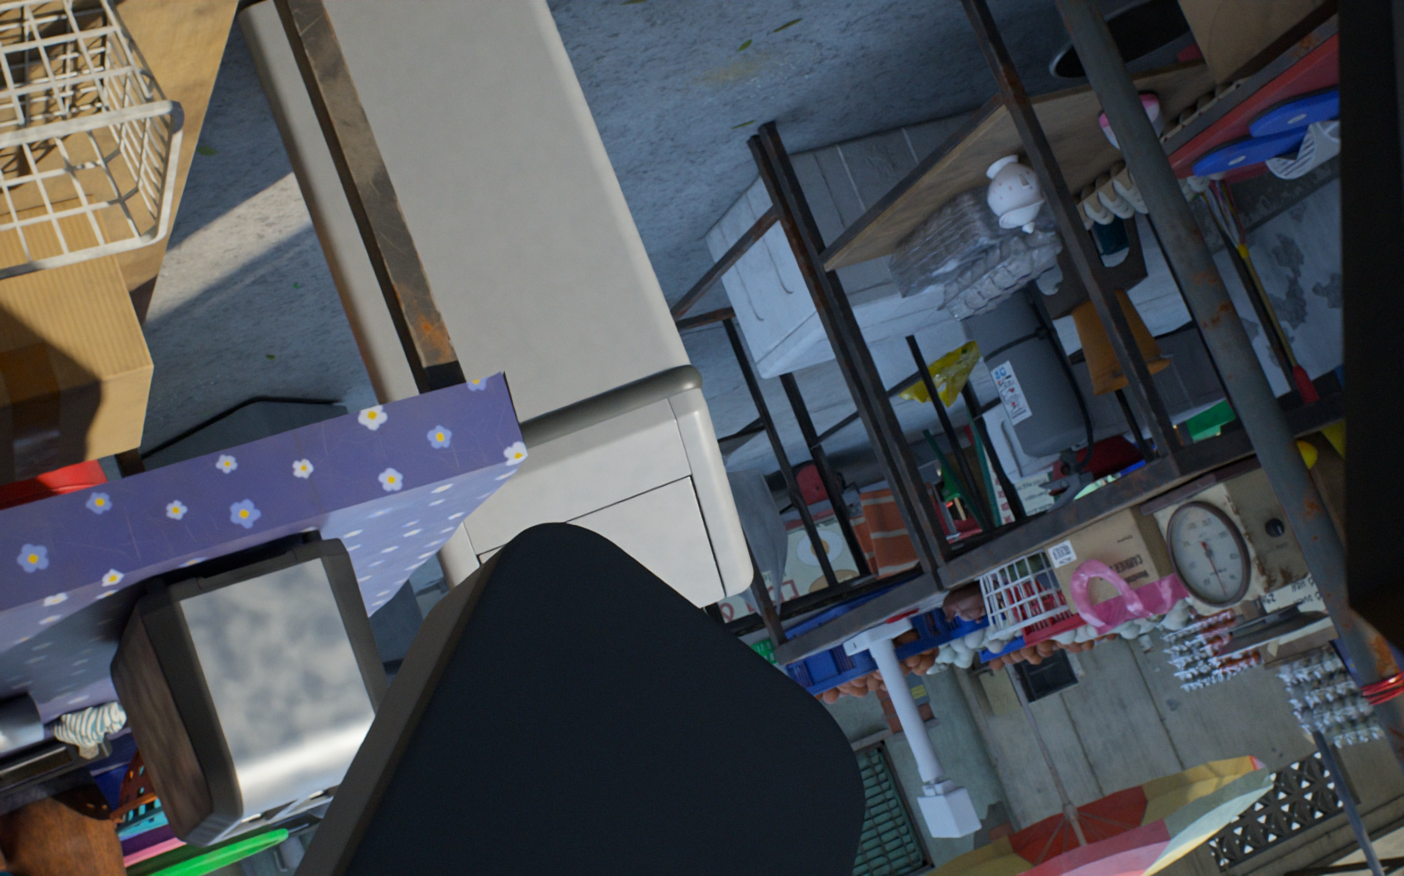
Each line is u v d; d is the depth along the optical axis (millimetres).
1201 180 3500
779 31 2977
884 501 4764
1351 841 11594
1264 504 2740
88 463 2403
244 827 1468
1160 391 5595
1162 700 11394
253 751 1292
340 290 2144
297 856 9126
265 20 2190
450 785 75
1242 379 2339
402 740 76
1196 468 2667
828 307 3383
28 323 1906
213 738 1287
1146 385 2683
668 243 3919
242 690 1300
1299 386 3616
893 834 10449
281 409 3888
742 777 86
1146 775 11191
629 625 86
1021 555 3107
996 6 3261
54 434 2028
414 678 81
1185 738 11372
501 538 2134
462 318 2135
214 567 1367
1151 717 11328
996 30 2779
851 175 3664
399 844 72
